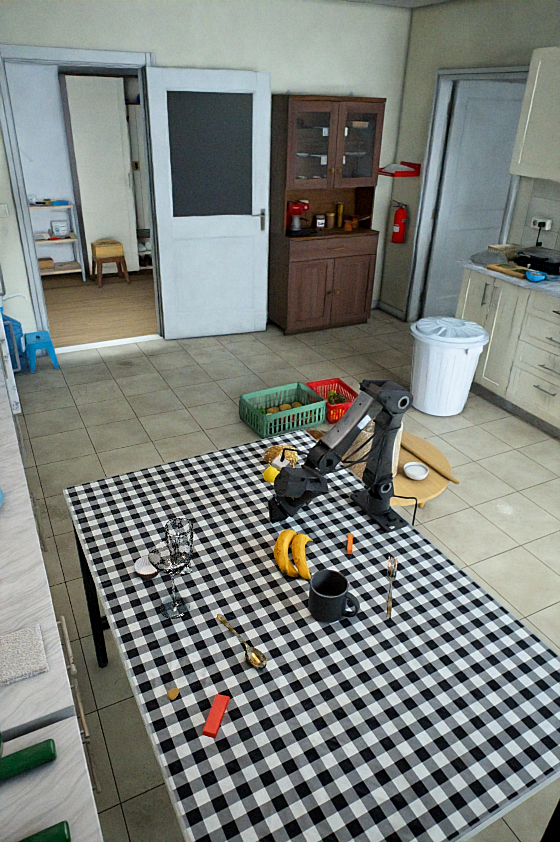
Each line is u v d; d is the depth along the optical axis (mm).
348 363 4700
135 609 1370
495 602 1417
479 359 4100
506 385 3924
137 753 1858
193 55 4229
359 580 1472
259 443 2050
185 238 4700
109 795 1744
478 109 4862
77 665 2141
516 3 3945
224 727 1117
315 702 1169
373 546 1586
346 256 5118
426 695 1189
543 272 3619
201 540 1591
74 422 3738
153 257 4824
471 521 2943
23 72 5870
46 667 1077
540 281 3622
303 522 1670
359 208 5304
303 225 5209
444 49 4578
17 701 1025
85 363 4572
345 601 1337
